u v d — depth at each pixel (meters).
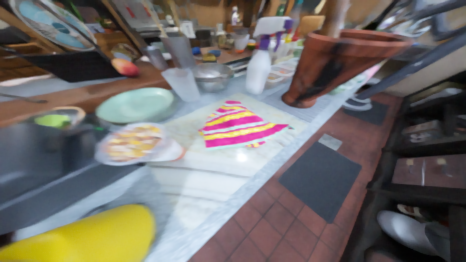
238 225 0.764
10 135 0.127
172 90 0.436
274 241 0.713
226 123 0.264
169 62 0.509
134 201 0.189
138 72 0.386
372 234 0.686
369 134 1.316
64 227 0.106
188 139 0.276
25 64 0.909
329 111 0.354
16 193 0.112
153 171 0.222
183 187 0.203
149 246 0.143
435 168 0.754
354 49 0.170
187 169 0.225
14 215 0.130
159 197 0.193
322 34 0.226
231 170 0.224
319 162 1.073
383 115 1.542
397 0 0.399
